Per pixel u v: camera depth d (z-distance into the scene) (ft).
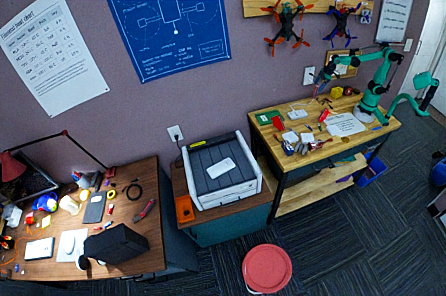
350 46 2.796
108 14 1.745
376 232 3.728
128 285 4.049
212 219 3.001
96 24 1.783
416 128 5.598
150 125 3.211
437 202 3.141
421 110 1.437
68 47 1.847
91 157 3.068
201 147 3.312
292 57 2.828
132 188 3.229
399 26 2.429
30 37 1.507
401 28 2.466
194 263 3.920
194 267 3.787
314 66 3.040
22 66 1.715
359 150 2.937
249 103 3.389
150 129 3.275
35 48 1.643
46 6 1.341
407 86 6.006
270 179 4.005
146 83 2.619
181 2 1.888
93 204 3.071
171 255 2.714
